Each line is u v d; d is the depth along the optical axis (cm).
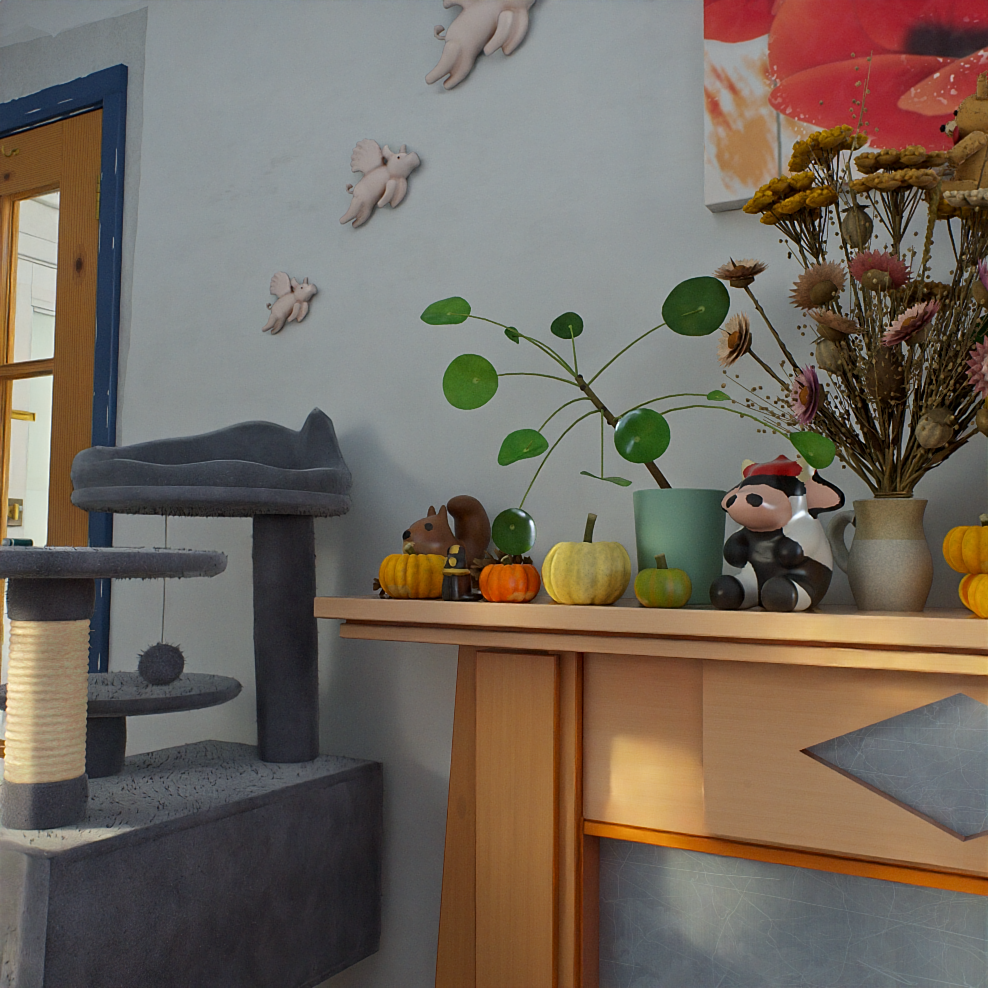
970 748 92.7
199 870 105.7
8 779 99.8
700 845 104.0
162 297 164.7
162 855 101.3
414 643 137.0
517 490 130.6
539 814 110.8
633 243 124.8
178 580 159.2
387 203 141.8
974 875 92.2
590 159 128.3
